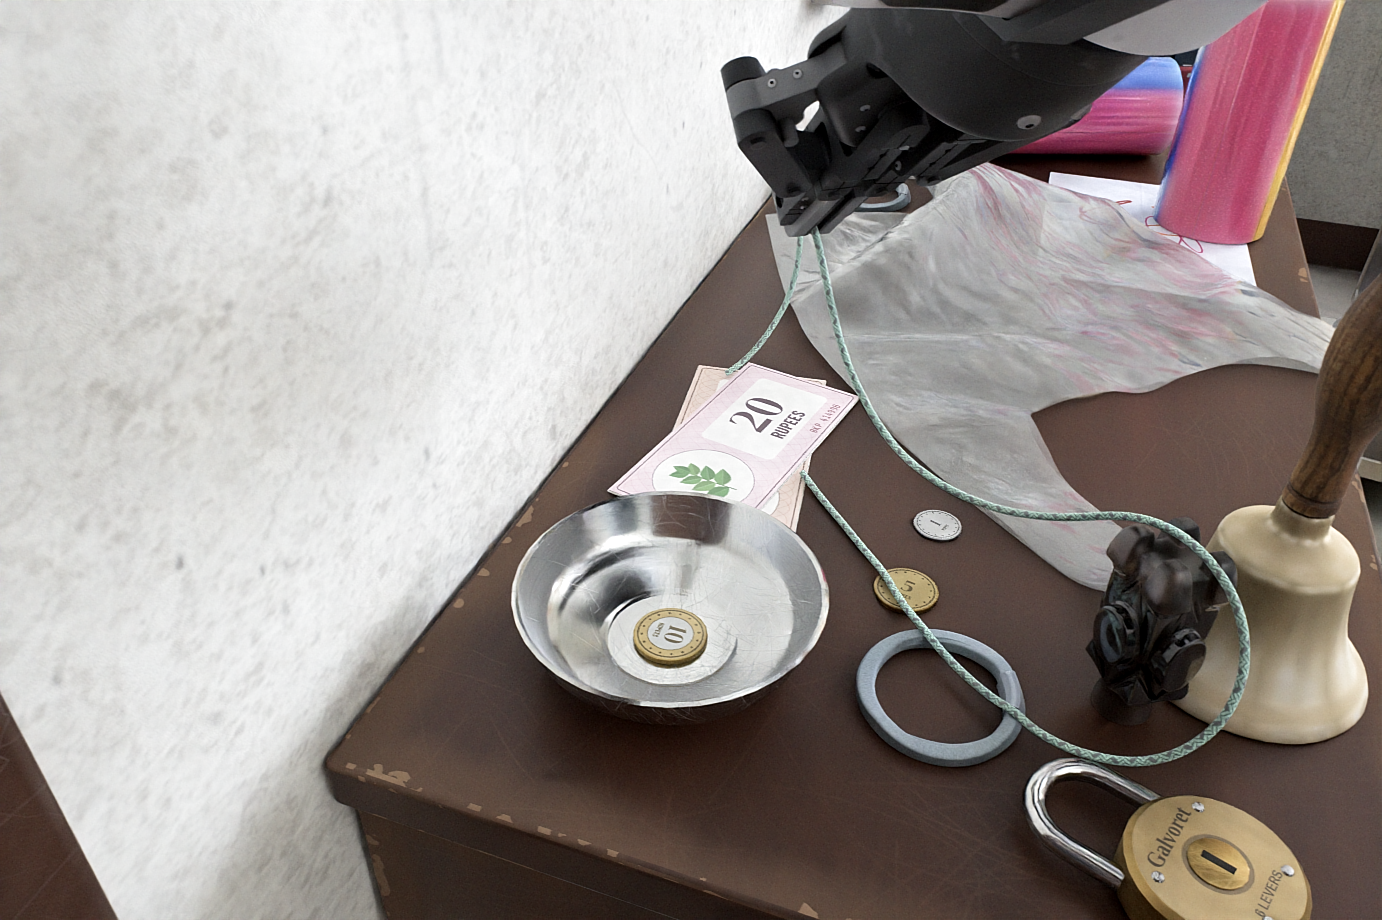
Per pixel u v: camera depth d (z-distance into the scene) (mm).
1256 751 358
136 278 239
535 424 458
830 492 470
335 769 349
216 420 272
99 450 239
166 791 284
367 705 374
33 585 230
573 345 479
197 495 272
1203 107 657
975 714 370
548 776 346
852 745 358
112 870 271
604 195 477
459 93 347
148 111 232
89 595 245
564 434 491
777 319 537
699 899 317
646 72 492
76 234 221
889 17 279
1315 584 346
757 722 365
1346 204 2538
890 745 357
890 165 366
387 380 343
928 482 477
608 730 361
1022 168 794
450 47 337
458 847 365
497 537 446
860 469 485
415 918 405
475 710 368
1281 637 356
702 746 357
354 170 304
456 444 396
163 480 259
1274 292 635
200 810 299
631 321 543
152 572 262
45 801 240
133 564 256
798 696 375
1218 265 663
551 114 412
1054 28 225
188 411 262
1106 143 787
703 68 565
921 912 309
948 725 365
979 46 262
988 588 422
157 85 233
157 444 255
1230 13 232
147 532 258
